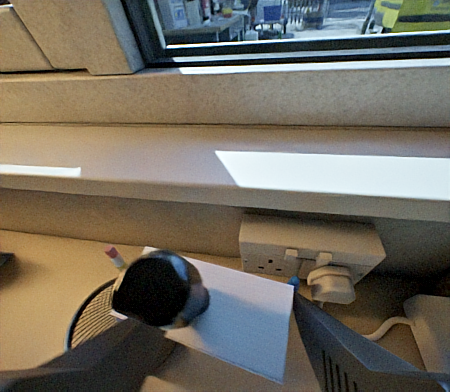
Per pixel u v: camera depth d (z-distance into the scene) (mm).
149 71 203
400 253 241
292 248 194
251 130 216
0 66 227
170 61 207
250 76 182
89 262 332
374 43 188
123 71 197
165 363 233
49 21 186
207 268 123
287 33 6399
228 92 196
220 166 174
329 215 208
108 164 188
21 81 222
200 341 102
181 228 280
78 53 203
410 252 236
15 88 230
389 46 188
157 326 60
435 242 214
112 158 195
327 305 264
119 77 202
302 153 180
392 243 228
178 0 1596
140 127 240
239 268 308
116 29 172
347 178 153
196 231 280
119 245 352
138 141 216
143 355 79
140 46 198
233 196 163
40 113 251
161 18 1702
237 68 188
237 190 157
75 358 58
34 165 196
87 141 224
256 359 95
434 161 160
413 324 227
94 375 56
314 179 155
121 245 352
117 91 213
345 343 68
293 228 205
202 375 224
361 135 194
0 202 309
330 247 187
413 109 181
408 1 2034
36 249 358
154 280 67
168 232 296
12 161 204
